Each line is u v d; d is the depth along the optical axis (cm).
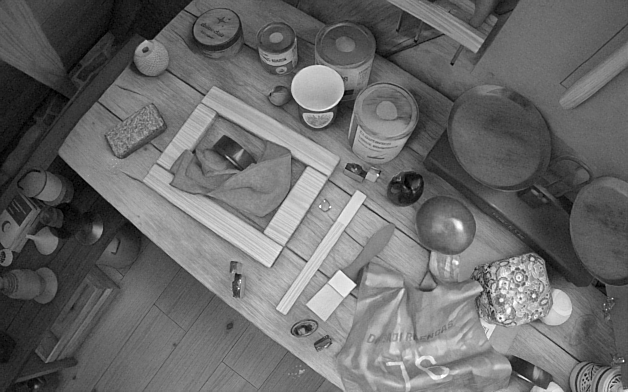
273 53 65.4
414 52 68.1
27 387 121.0
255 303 63.5
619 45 36.0
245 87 72.8
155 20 142.8
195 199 65.5
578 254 50.3
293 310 63.2
